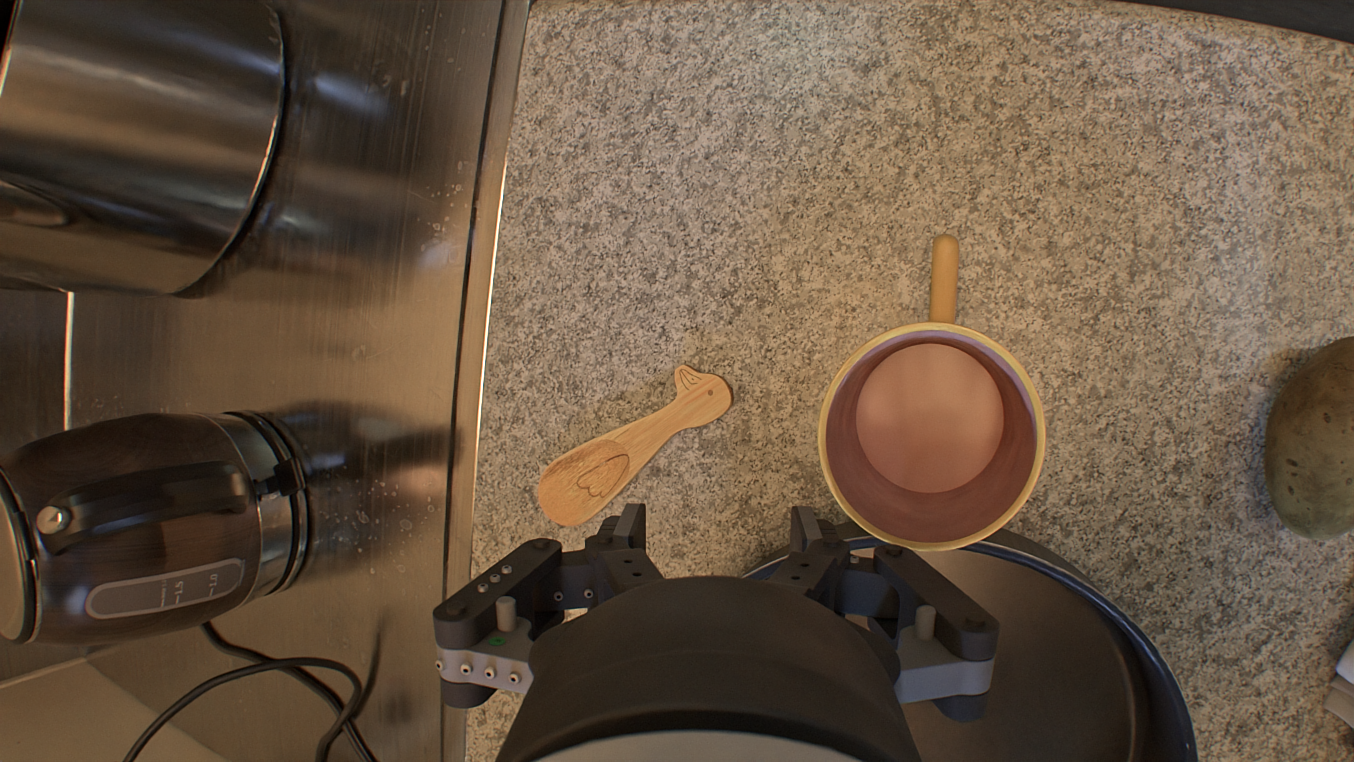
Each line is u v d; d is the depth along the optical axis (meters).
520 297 0.435
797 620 0.117
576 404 0.425
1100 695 0.332
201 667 0.578
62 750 0.504
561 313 0.426
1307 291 0.294
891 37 0.358
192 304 0.557
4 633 0.330
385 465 0.486
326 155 0.498
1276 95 0.293
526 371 0.435
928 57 0.353
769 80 0.381
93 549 0.348
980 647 0.155
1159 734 0.300
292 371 0.515
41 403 0.616
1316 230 0.290
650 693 0.092
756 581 0.129
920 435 0.351
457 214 0.460
